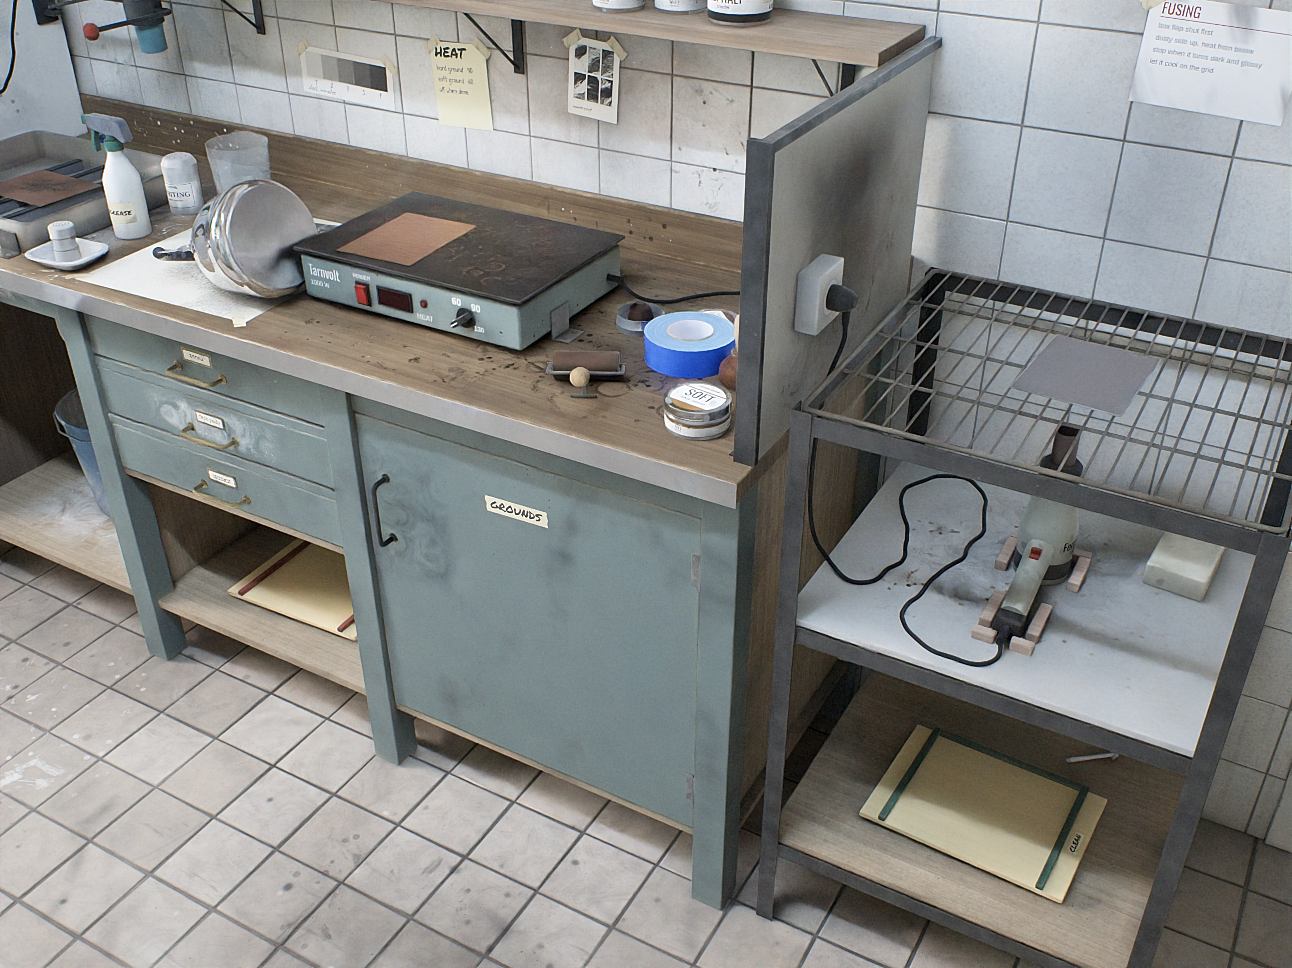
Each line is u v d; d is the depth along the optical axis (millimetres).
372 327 2098
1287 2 1697
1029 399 2155
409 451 2053
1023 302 2018
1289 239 1833
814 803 2140
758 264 1569
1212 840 2335
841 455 2180
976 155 2004
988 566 1947
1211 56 1771
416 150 2567
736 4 1916
